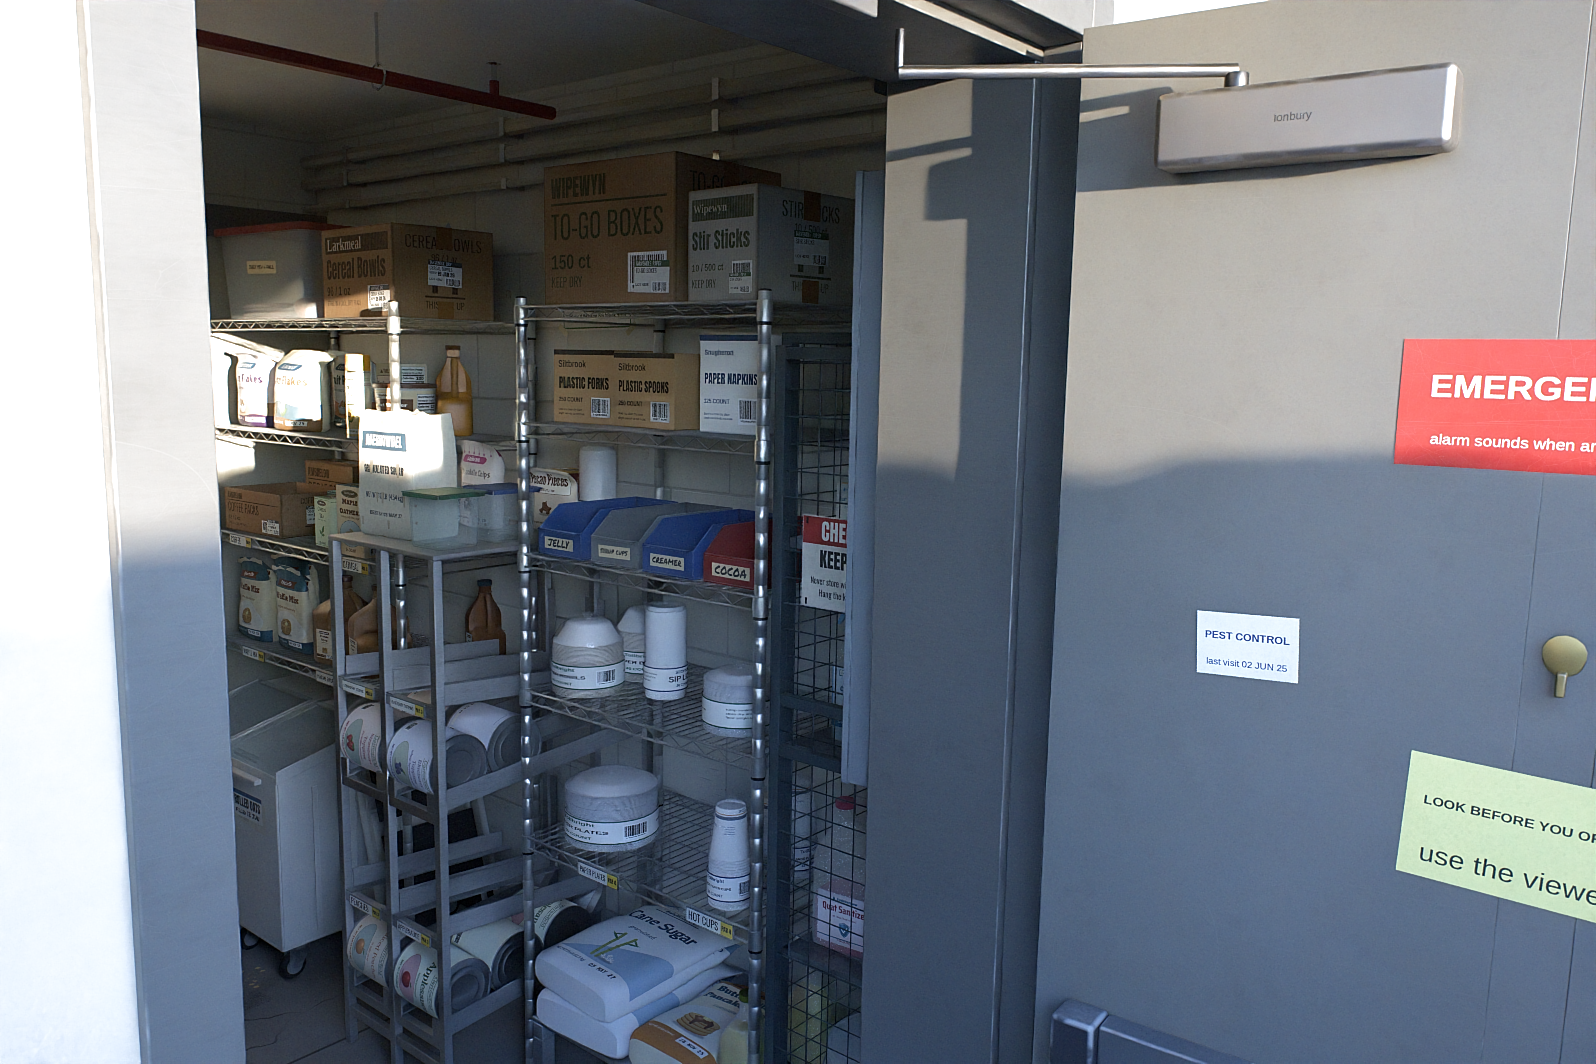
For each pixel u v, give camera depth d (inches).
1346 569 45.64
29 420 22.58
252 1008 127.51
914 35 49.30
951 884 59.85
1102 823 52.53
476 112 135.66
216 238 147.49
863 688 66.77
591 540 104.84
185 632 24.73
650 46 110.17
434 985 110.58
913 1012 62.16
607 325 125.00
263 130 152.60
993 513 56.29
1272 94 43.52
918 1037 62.10
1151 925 51.69
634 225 98.30
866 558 65.78
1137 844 51.69
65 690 23.54
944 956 60.55
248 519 144.34
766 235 90.72
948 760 59.25
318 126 152.11
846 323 105.50
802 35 49.62
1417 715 44.72
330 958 138.36
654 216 96.85
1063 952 54.28
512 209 133.24
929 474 58.36
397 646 123.74
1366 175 43.87
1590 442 40.69
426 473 111.91
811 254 94.37
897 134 57.67
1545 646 41.87
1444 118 40.47
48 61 22.21
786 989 94.99
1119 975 52.80
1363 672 45.66
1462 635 43.57
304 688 151.32
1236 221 46.68
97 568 23.75
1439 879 44.83
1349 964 47.06
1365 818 46.16
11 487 22.46
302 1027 124.10
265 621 145.70
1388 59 43.07
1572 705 41.80
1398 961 45.99
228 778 25.74
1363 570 45.29
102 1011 24.71
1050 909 54.45
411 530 111.34
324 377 136.57
